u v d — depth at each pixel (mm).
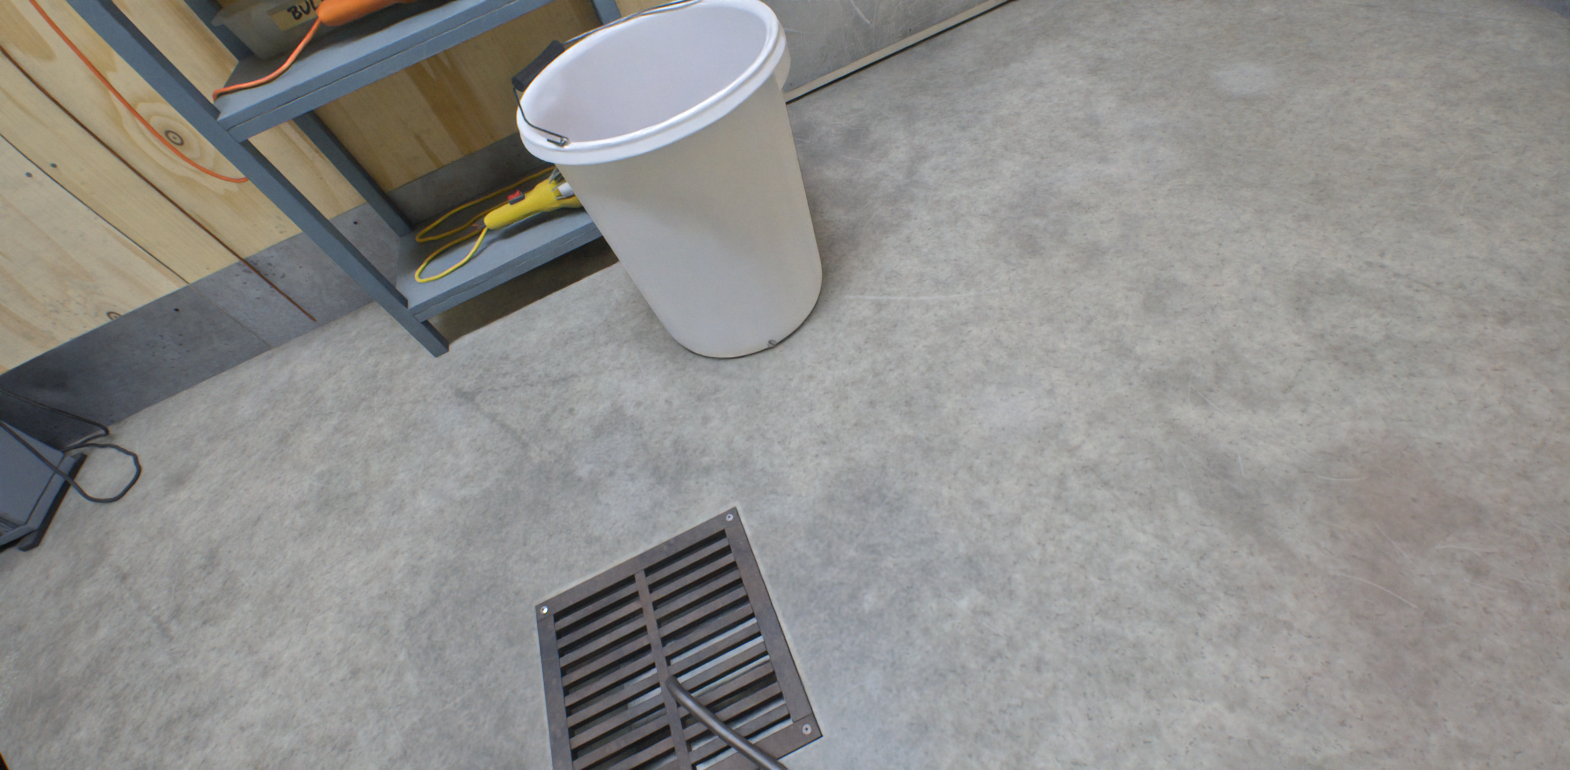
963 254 1047
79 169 1082
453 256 1223
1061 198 1069
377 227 1325
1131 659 640
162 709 900
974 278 1009
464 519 972
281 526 1064
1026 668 659
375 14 998
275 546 1039
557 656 796
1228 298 868
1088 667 646
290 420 1237
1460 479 663
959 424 856
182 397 1388
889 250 1097
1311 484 697
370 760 777
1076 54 1318
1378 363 761
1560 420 672
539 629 825
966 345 933
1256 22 1230
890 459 850
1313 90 1075
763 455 905
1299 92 1080
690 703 693
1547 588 588
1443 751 540
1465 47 1046
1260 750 572
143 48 791
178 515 1149
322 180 1231
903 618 721
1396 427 711
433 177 1301
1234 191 982
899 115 1343
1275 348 806
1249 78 1135
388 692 827
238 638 943
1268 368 792
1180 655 632
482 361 1196
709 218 807
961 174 1173
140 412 1394
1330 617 619
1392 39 1103
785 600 769
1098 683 635
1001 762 616
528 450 1026
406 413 1160
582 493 946
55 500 1255
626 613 809
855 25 1416
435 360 1235
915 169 1217
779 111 819
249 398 1319
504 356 1188
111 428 1385
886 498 817
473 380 1169
